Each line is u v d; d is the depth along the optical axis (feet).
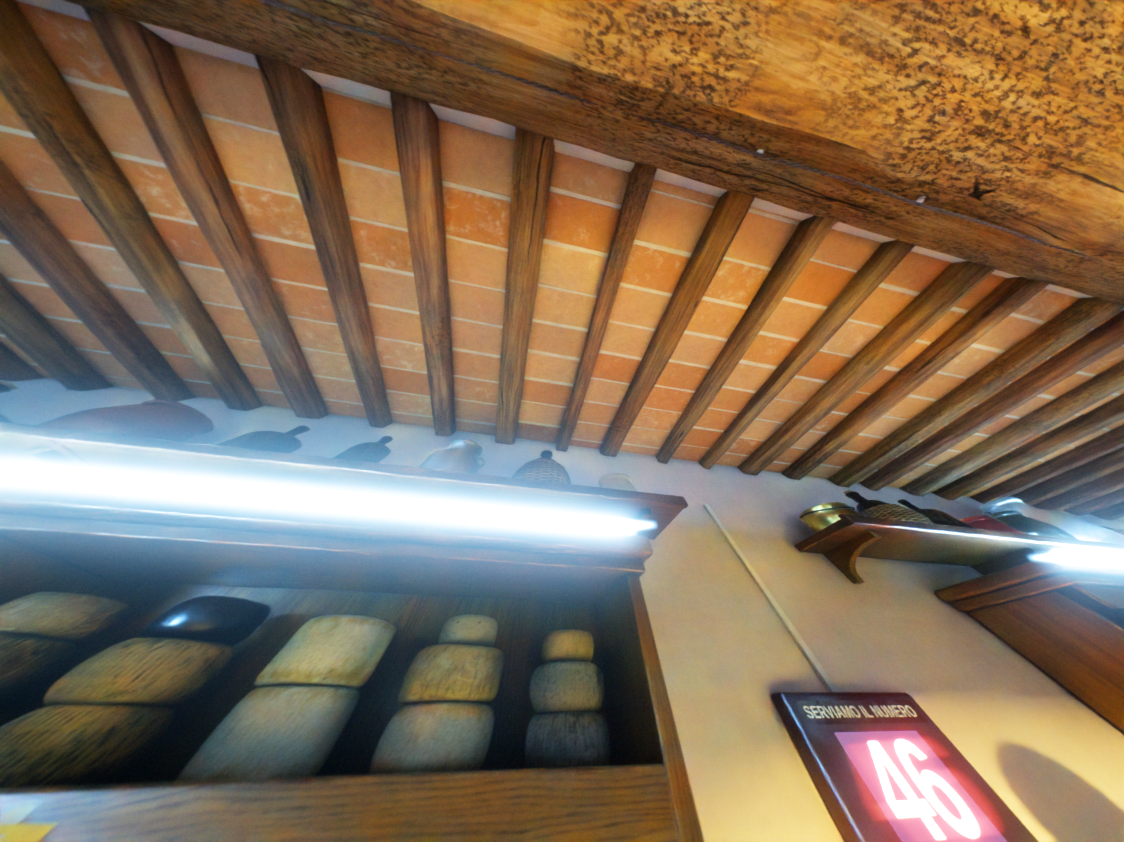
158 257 2.543
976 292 2.945
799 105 1.359
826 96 1.320
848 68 1.263
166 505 1.395
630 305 2.989
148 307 2.943
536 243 2.437
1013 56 1.247
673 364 3.482
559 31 1.215
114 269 2.698
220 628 1.231
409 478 2.072
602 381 3.636
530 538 1.629
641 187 2.183
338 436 3.486
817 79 1.284
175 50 1.847
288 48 1.611
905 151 1.510
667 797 0.894
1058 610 2.213
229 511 1.429
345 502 1.605
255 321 2.874
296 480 2.085
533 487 2.202
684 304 2.794
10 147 2.140
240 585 1.715
